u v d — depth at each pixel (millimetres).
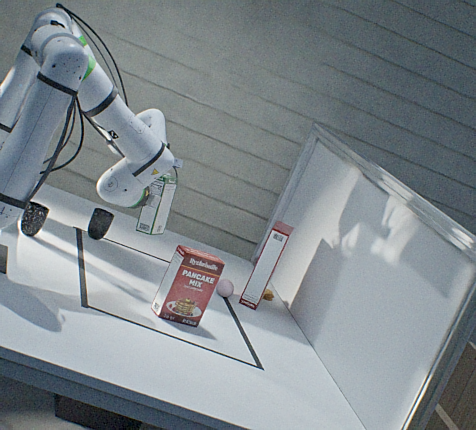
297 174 4571
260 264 3902
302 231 4315
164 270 3930
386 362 3226
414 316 3168
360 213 3829
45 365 2669
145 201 3413
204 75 4615
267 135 4712
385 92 4742
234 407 2906
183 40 4567
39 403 4147
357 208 3872
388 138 4787
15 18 4446
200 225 4763
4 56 4481
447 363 2863
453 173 4865
